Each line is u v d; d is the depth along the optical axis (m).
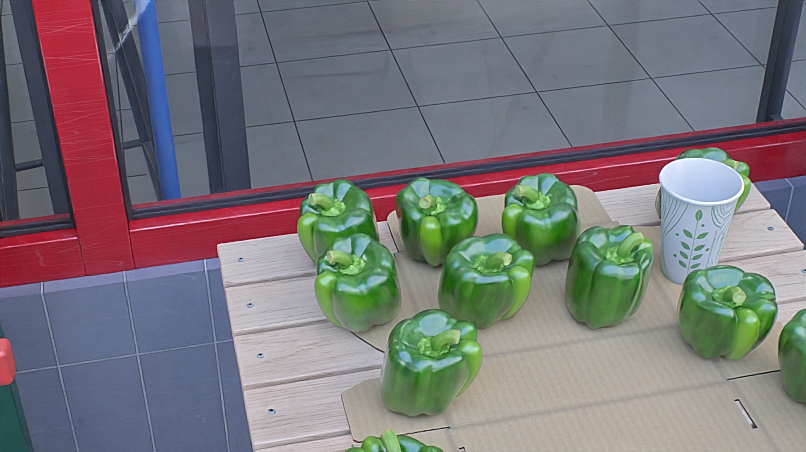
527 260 1.132
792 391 1.062
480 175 1.584
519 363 1.124
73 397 1.592
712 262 1.200
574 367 1.119
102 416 1.621
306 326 1.172
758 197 1.345
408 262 1.248
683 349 1.138
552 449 1.036
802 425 1.057
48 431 1.615
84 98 1.372
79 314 1.517
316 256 1.217
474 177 1.580
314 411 1.079
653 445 1.039
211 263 1.533
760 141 1.648
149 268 1.525
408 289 1.213
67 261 1.494
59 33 1.322
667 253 1.205
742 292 1.066
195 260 1.536
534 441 1.044
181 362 1.599
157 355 1.583
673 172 1.202
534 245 1.199
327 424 1.066
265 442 1.050
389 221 1.307
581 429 1.055
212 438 1.689
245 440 1.706
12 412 1.460
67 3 1.304
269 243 1.281
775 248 1.270
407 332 1.045
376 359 1.134
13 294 1.485
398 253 1.261
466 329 1.049
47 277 1.500
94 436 1.638
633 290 1.120
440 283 1.144
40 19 1.308
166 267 1.527
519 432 1.052
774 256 1.258
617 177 1.613
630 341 1.148
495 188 1.578
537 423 1.061
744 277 1.107
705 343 1.098
